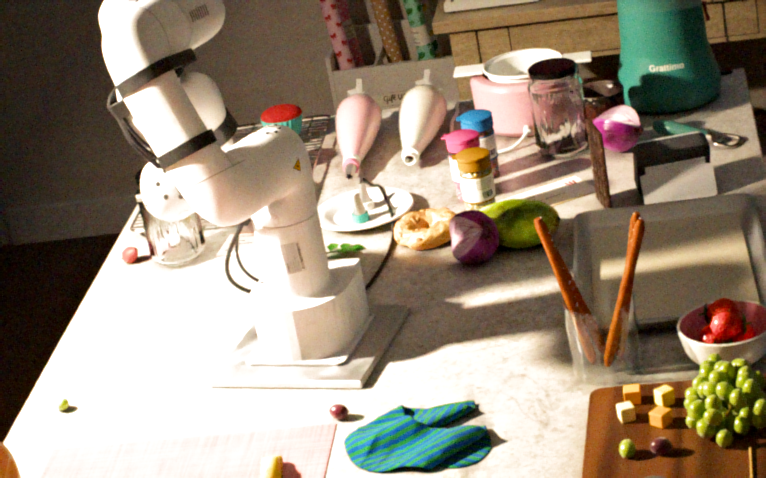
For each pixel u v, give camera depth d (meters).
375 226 2.555
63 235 5.214
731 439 1.858
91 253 5.092
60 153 5.124
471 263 2.408
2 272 5.075
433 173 2.735
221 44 4.937
